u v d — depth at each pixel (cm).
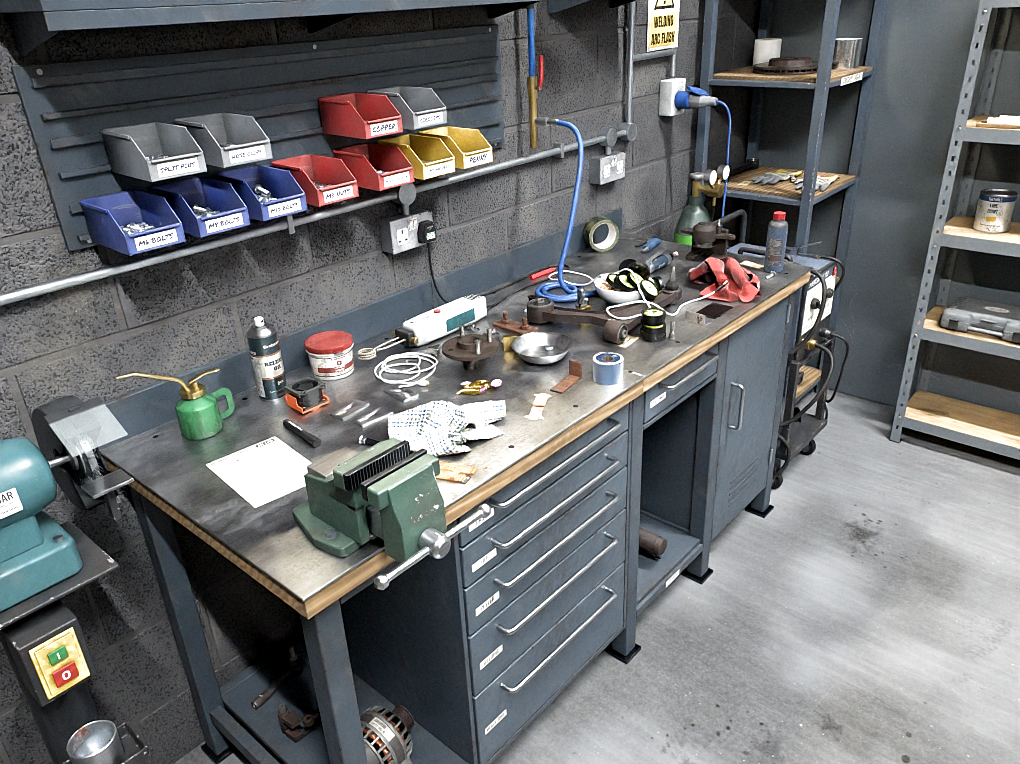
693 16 285.5
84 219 147.8
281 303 186.4
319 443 158.0
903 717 201.7
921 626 229.1
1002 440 294.1
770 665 218.3
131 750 140.6
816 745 195.4
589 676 217.4
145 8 123.1
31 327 147.1
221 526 135.6
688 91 279.0
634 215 291.3
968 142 285.6
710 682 213.8
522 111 231.2
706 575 250.3
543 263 254.7
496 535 157.5
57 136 140.9
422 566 158.9
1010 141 256.8
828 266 268.6
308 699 194.5
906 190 309.0
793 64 286.9
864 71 290.3
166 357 168.3
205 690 190.1
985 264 300.2
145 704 188.0
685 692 211.2
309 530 130.2
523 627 175.0
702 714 204.7
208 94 157.8
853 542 263.7
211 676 190.3
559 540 176.7
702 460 231.5
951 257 306.0
